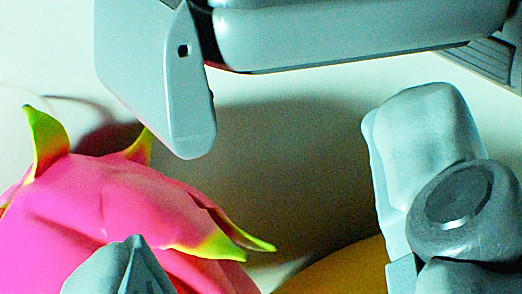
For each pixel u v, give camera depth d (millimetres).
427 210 108
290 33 198
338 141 400
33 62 312
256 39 195
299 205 413
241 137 373
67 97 326
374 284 412
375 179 120
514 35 232
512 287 103
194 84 192
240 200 395
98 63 222
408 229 109
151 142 348
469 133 121
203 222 305
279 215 411
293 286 414
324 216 425
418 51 221
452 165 115
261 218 407
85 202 299
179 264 299
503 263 105
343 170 412
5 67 308
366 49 210
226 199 391
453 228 105
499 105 433
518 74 231
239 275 323
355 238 445
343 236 440
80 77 323
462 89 415
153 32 192
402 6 209
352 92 386
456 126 120
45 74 316
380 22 207
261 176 392
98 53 221
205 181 379
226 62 198
